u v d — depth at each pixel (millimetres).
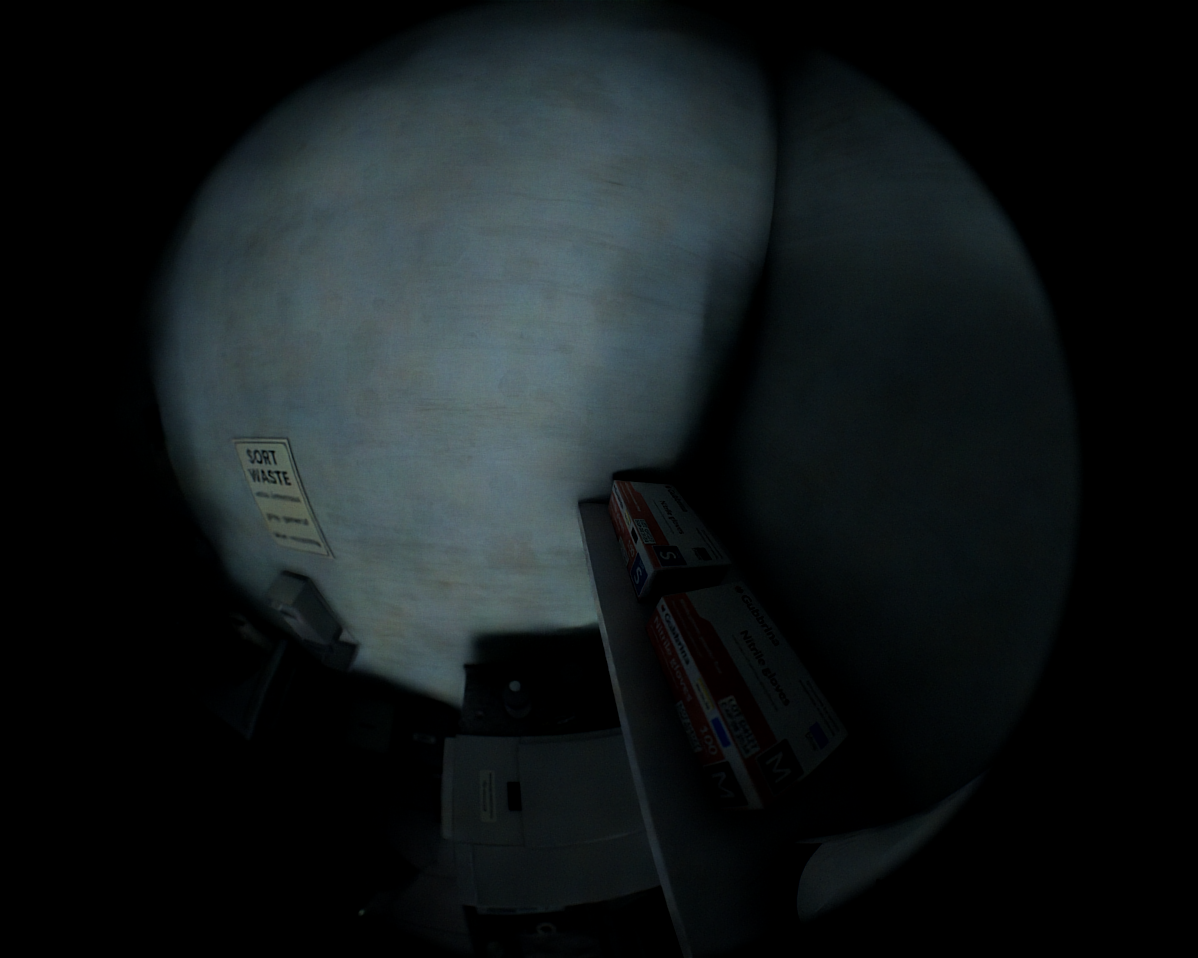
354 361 273
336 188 130
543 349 325
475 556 485
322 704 618
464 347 304
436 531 441
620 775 345
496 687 728
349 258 199
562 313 305
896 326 133
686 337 344
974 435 75
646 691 190
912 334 118
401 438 346
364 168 129
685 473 466
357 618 546
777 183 208
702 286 306
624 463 434
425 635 612
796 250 227
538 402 361
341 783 475
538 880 134
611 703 744
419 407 330
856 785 72
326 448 321
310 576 446
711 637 186
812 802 77
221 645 312
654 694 188
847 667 165
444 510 422
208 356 150
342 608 518
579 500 457
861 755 97
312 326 227
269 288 165
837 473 220
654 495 387
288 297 189
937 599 96
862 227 125
